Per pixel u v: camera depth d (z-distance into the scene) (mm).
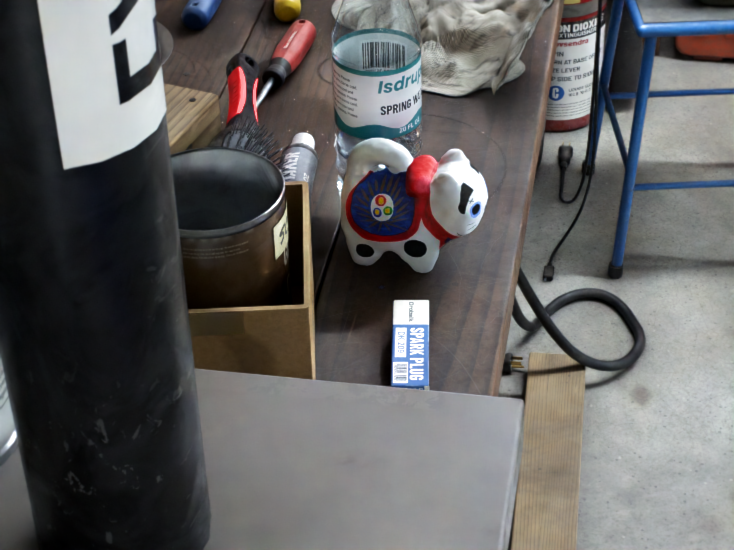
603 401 2586
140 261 485
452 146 1414
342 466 602
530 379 2574
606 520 2379
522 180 1369
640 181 3078
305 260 1125
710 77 3377
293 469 602
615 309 2772
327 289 1256
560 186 3062
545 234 2950
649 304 2780
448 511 582
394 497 589
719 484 2432
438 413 624
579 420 2496
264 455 608
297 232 1225
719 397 2587
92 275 478
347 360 1188
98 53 440
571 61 3127
